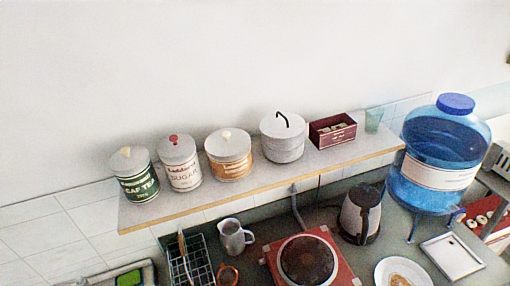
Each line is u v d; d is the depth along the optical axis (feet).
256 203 3.852
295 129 2.646
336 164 2.764
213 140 2.650
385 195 4.247
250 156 2.684
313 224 3.954
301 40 2.742
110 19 2.142
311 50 2.838
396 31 3.031
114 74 2.373
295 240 3.455
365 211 3.330
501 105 4.448
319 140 2.855
